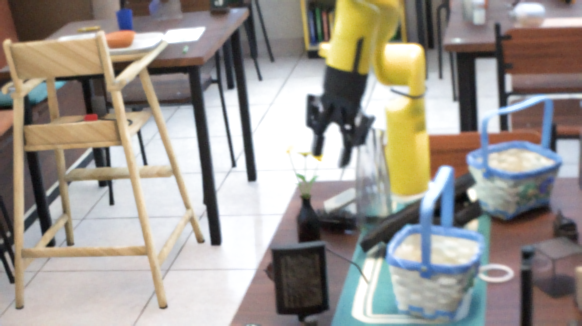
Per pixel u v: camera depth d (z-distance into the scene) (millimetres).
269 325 2051
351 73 1816
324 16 6629
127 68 3919
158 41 4092
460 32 3843
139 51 3999
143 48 3994
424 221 1858
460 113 3850
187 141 5582
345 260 2258
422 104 2412
